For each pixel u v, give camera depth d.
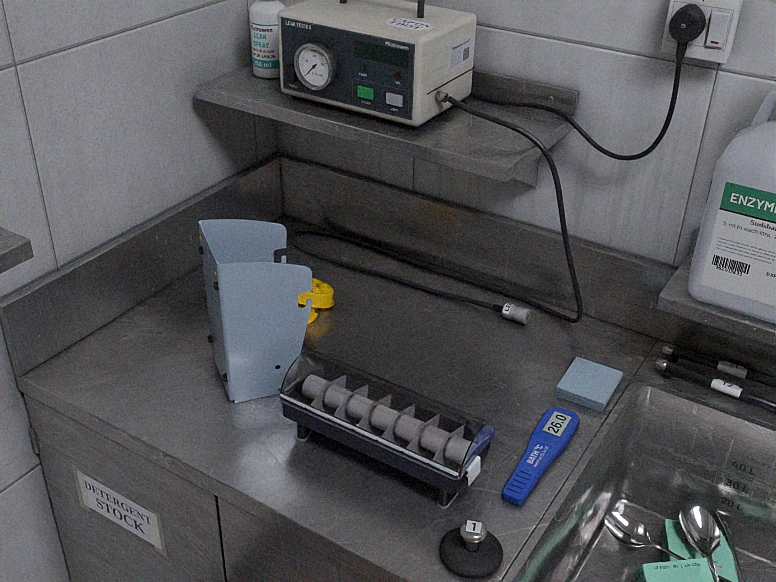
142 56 1.286
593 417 1.203
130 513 1.263
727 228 1.083
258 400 1.220
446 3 1.318
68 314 1.294
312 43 1.218
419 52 1.148
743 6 1.100
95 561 1.405
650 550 1.291
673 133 1.220
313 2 1.280
